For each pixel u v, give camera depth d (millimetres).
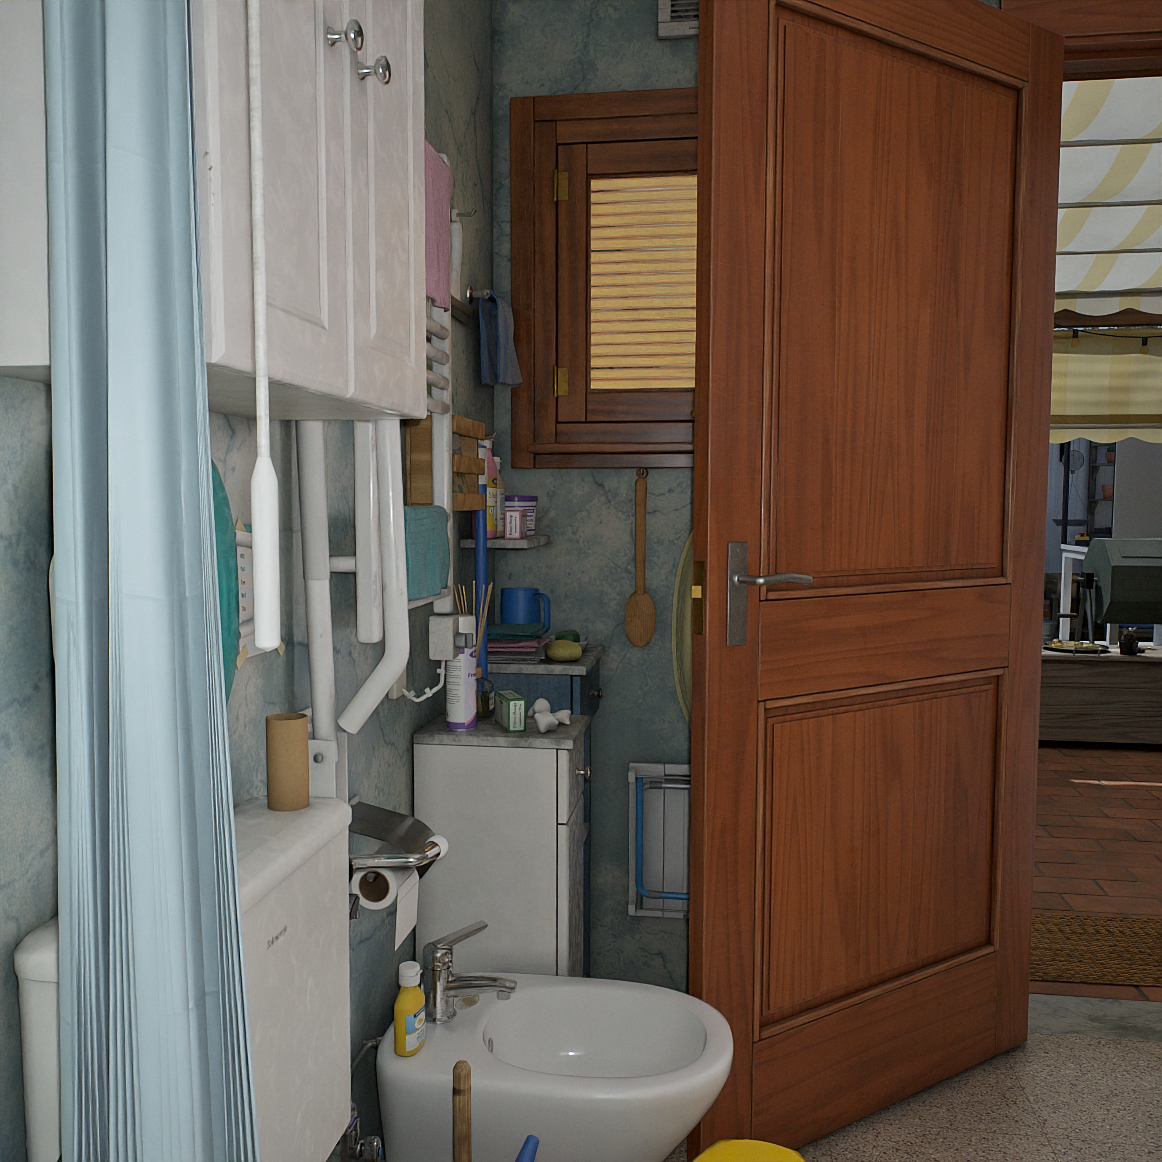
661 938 2462
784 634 1809
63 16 657
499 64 2359
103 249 685
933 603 2023
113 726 678
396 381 1085
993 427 2100
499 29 2353
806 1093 1918
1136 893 3193
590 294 2376
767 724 1819
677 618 2358
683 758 2421
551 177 2358
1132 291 5251
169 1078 705
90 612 684
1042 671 5030
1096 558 5889
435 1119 1476
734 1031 1807
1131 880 3303
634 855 2437
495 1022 1660
